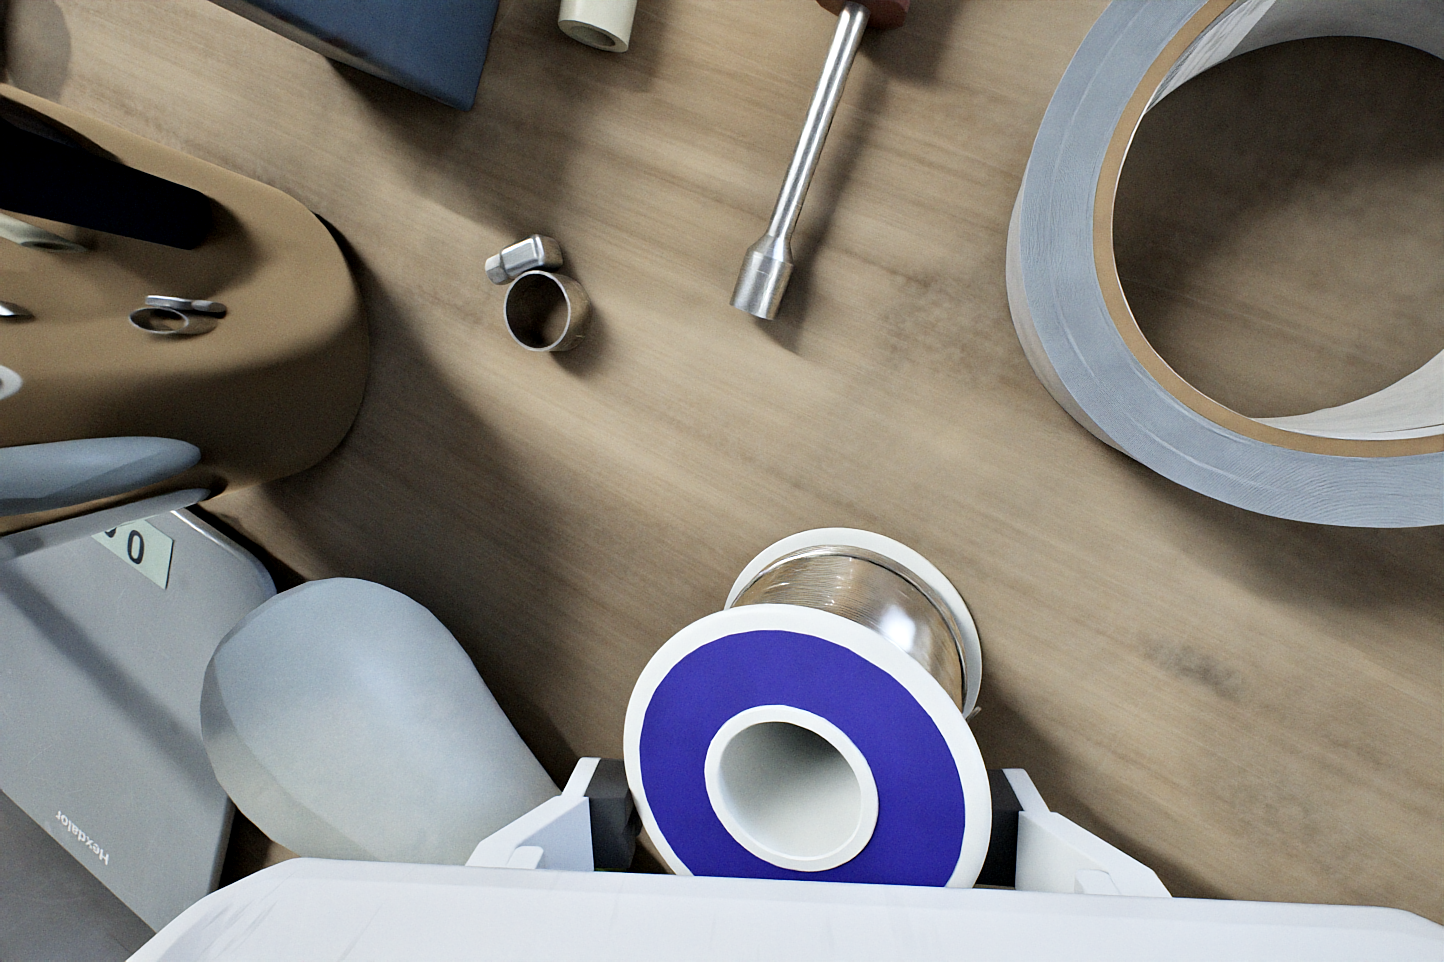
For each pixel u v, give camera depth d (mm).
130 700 300
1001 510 178
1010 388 172
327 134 234
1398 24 131
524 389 223
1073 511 172
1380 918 99
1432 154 138
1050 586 177
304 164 239
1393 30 133
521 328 212
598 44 191
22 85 283
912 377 180
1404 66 137
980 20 161
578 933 101
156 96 259
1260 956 93
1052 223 124
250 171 248
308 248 217
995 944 97
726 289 194
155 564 277
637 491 215
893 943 98
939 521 184
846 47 160
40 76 278
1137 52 115
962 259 171
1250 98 146
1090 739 180
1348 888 165
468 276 223
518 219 213
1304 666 160
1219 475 121
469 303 225
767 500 200
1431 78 136
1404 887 160
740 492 202
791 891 108
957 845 126
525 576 235
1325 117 143
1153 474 164
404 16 177
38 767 338
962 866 126
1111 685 176
